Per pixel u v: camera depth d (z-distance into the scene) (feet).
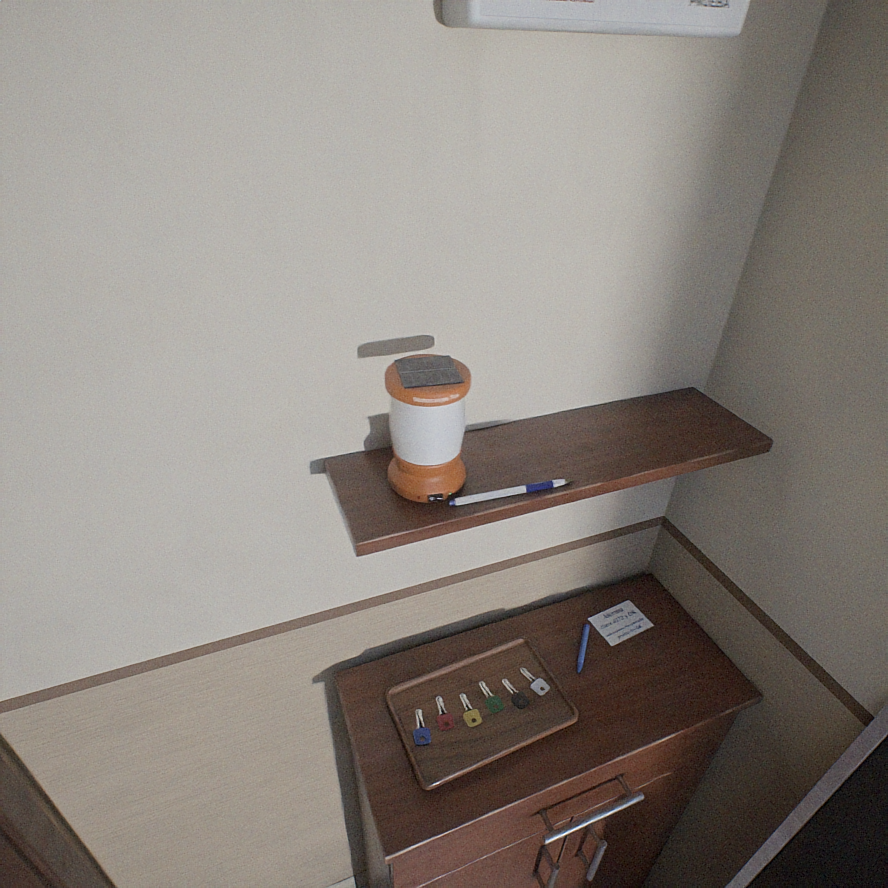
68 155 1.443
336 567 2.551
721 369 2.696
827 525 2.341
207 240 1.661
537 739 2.588
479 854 2.663
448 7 1.511
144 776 2.835
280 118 1.566
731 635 2.961
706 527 2.982
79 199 1.499
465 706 2.701
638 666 2.930
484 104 1.739
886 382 2.025
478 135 1.782
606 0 1.517
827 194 2.092
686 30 1.642
